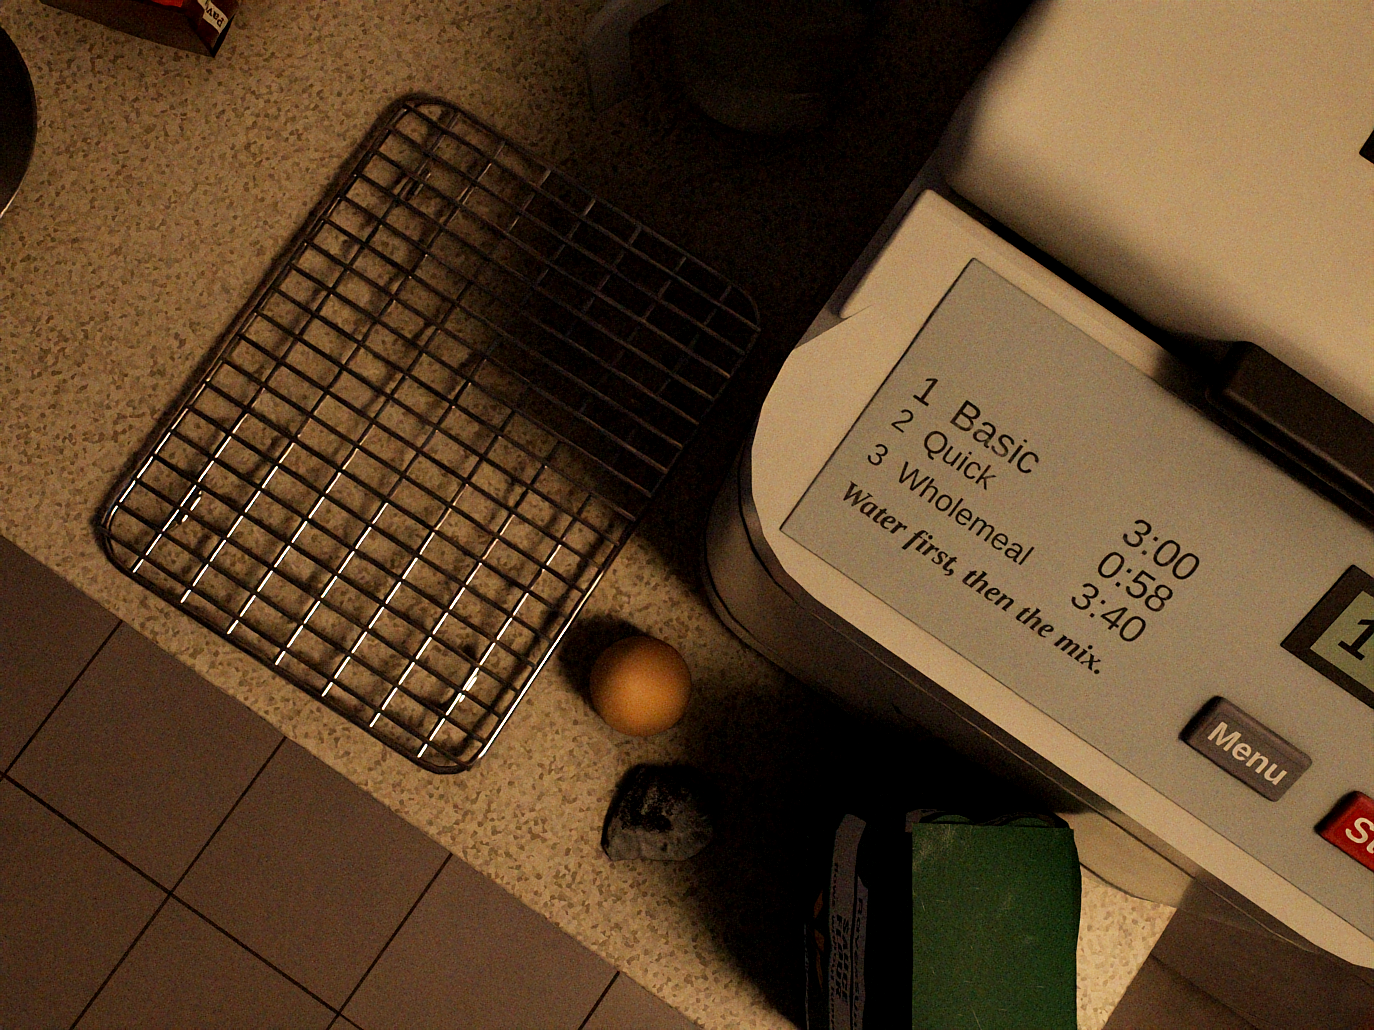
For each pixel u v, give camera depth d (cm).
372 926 144.3
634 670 57.8
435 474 63.8
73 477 63.0
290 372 64.1
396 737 62.3
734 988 61.6
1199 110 35.1
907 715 50.7
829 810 56.5
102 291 64.1
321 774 145.9
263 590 62.8
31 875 143.2
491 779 62.2
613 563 63.7
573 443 62.6
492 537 63.6
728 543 49.4
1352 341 34.6
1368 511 35.7
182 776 145.2
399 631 62.9
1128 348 37.4
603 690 58.3
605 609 63.4
